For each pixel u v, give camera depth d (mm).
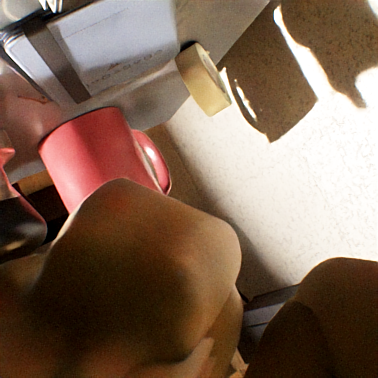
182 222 54
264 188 657
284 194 630
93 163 515
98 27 347
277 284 710
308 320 57
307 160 578
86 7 319
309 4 500
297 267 661
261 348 61
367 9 452
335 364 54
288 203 630
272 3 536
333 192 564
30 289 52
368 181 520
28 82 391
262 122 615
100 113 527
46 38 329
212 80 468
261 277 735
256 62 586
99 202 54
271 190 647
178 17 424
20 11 313
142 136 606
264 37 562
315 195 588
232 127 664
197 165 762
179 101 642
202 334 52
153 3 351
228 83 639
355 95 495
